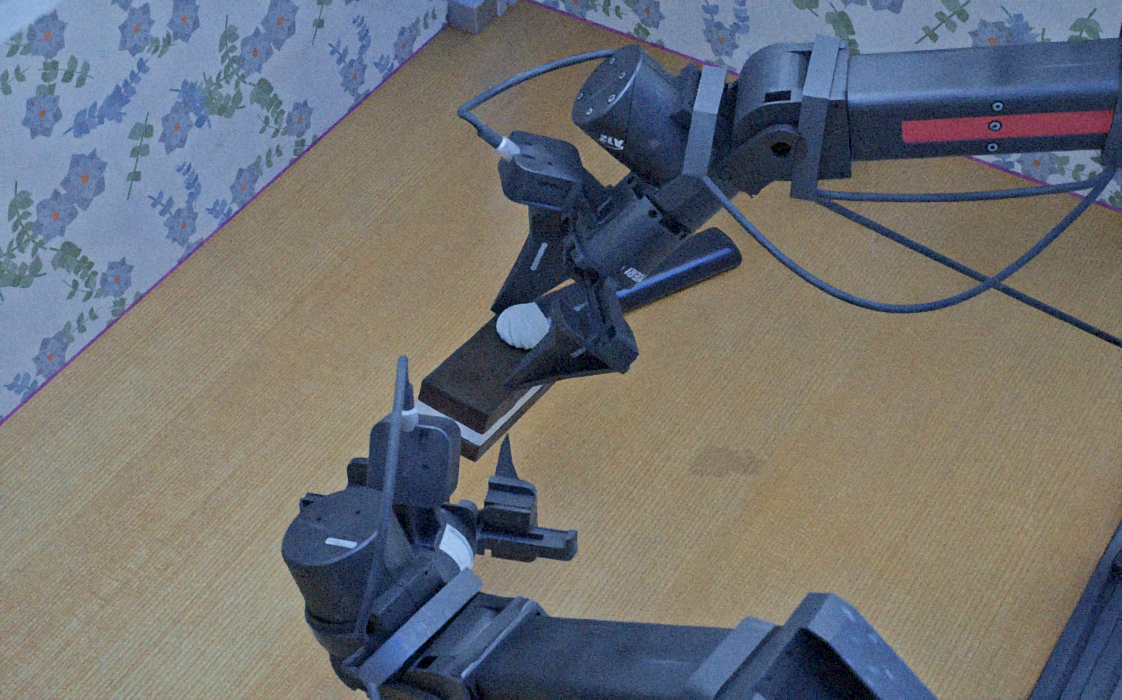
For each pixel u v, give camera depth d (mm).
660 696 776
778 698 744
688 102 1063
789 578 1349
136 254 1548
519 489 1039
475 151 1713
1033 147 1034
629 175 1124
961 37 1605
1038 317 1538
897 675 756
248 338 1542
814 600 765
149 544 1386
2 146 1356
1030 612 1322
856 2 1646
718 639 788
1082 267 1581
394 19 1765
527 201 1085
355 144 1725
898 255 1597
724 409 1471
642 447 1444
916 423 1456
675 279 1558
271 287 1586
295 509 1407
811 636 769
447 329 1544
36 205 1414
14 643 1323
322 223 1645
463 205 1658
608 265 1120
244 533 1391
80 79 1403
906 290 1565
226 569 1367
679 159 1077
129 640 1323
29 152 1384
